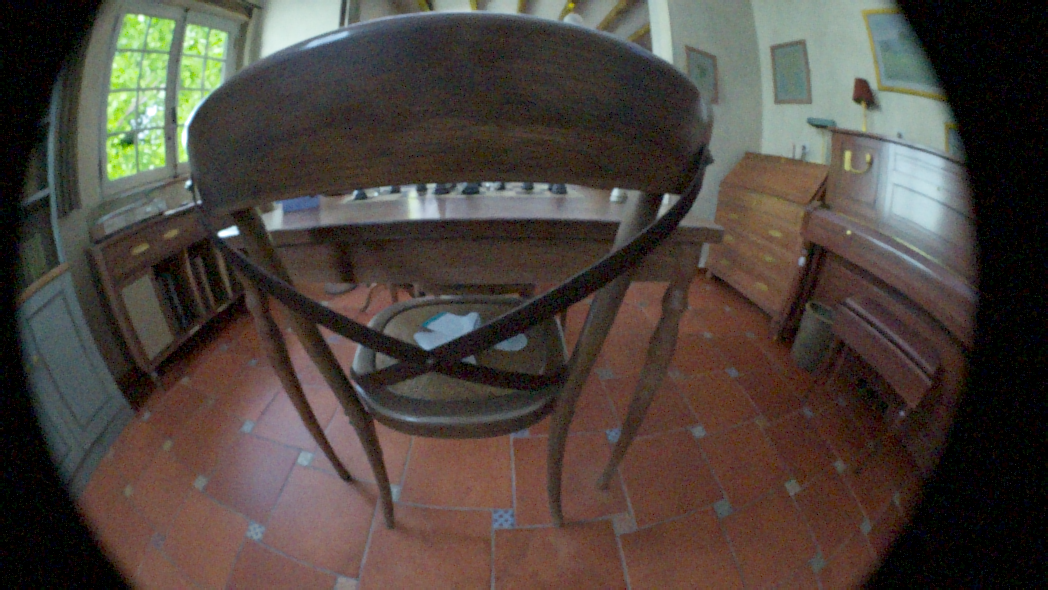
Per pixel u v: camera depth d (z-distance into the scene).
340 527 0.519
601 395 1.020
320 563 0.403
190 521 0.320
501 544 0.530
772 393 0.853
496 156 0.150
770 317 1.407
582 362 0.379
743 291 1.537
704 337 1.303
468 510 0.623
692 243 0.376
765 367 1.010
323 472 0.673
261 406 0.861
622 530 0.531
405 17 0.103
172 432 0.577
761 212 1.341
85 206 0.374
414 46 0.112
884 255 0.440
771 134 1.472
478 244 0.392
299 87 0.115
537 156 0.153
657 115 0.151
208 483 0.478
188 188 0.172
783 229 1.162
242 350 1.157
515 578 0.440
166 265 0.983
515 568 0.466
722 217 1.745
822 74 0.774
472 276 0.410
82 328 0.305
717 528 0.449
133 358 0.624
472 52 0.117
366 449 0.462
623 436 0.563
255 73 0.105
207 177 0.150
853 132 0.567
